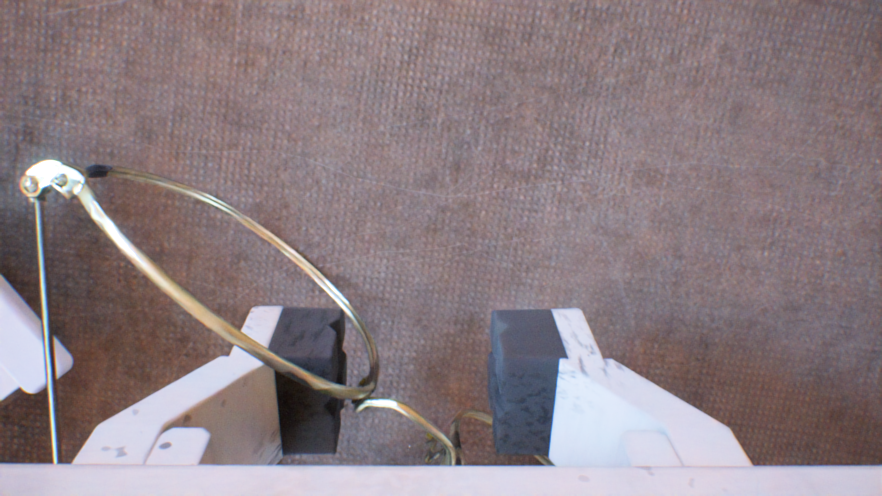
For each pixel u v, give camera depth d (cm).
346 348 13.4
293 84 12.7
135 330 13.2
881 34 12.8
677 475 6.3
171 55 12.5
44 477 6.1
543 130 12.9
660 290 13.5
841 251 13.5
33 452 13.5
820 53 12.8
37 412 13.4
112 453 7.5
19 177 12.7
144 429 7.8
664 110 13.0
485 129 12.9
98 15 12.4
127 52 12.5
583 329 10.3
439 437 9.5
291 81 12.7
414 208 13.1
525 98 12.8
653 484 6.2
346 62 12.6
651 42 12.7
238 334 8.2
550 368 9.7
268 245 13.1
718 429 8.0
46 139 12.6
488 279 13.3
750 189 13.2
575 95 12.9
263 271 13.1
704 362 13.7
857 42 12.8
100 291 13.1
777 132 13.1
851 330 13.7
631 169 13.1
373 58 12.6
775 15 12.7
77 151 12.7
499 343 10.1
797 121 13.1
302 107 12.7
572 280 13.4
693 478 6.3
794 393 13.8
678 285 13.5
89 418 13.4
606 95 12.9
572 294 13.4
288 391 9.8
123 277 13.1
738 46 12.8
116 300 13.1
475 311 13.4
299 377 8.5
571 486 6.1
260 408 9.5
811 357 13.8
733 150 13.1
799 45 12.8
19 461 13.5
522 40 12.6
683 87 12.9
